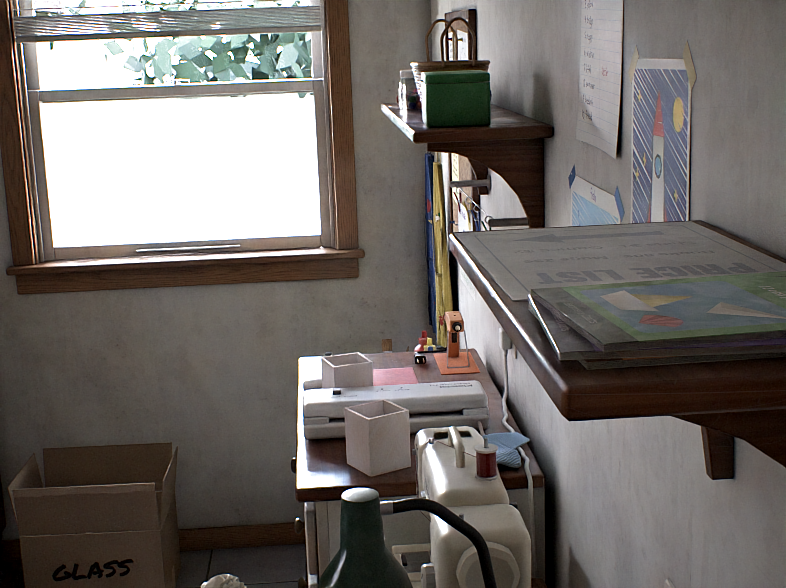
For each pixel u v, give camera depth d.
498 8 2.299
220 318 3.697
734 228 1.065
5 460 3.748
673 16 1.210
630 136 1.396
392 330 3.743
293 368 3.748
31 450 3.747
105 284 3.635
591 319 0.710
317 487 1.929
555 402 0.649
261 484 3.824
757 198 1.006
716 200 1.109
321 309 3.713
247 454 3.799
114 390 3.723
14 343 3.669
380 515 1.326
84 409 3.730
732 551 1.115
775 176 0.965
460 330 2.567
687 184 1.188
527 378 2.187
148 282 3.643
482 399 2.155
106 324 3.676
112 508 3.351
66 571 3.399
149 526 3.376
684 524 1.262
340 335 3.735
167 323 3.689
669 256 0.966
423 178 3.647
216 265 3.646
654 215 1.308
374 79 3.572
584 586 1.782
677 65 1.203
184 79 3.613
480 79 1.842
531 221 1.943
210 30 3.472
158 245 3.680
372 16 3.532
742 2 1.017
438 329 3.453
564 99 1.747
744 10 1.014
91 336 3.681
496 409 2.289
